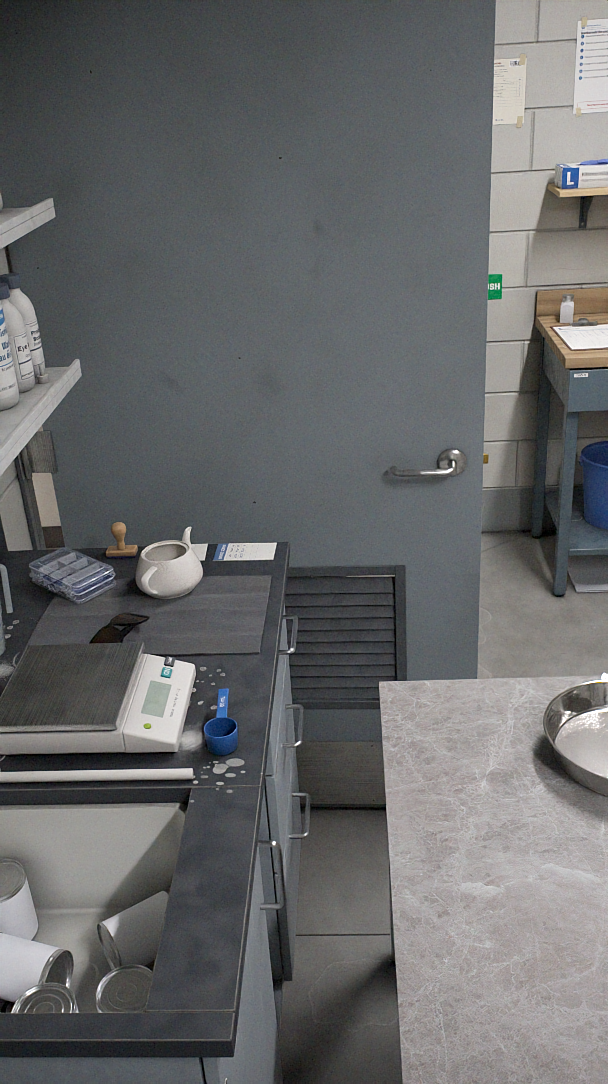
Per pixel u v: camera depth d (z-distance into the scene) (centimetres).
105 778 139.7
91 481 222.1
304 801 260.2
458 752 167.4
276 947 196.4
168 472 219.6
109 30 179.9
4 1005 134.7
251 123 185.2
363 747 250.5
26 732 143.9
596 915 134.9
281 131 185.5
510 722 173.9
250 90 182.7
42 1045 104.0
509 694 181.3
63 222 196.3
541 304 356.2
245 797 135.8
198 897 120.1
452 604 229.5
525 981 126.2
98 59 182.2
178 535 226.7
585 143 333.3
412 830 151.5
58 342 207.7
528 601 351.2
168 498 222.5
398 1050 197.6
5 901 138.1
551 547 387.1
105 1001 121.9
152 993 108.2
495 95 327.6
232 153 187.9
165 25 178.8
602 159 325.6
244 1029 126.7
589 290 353.2
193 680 159.7
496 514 397.7
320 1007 207.5
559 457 385.3
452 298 197.3
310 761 253.9
